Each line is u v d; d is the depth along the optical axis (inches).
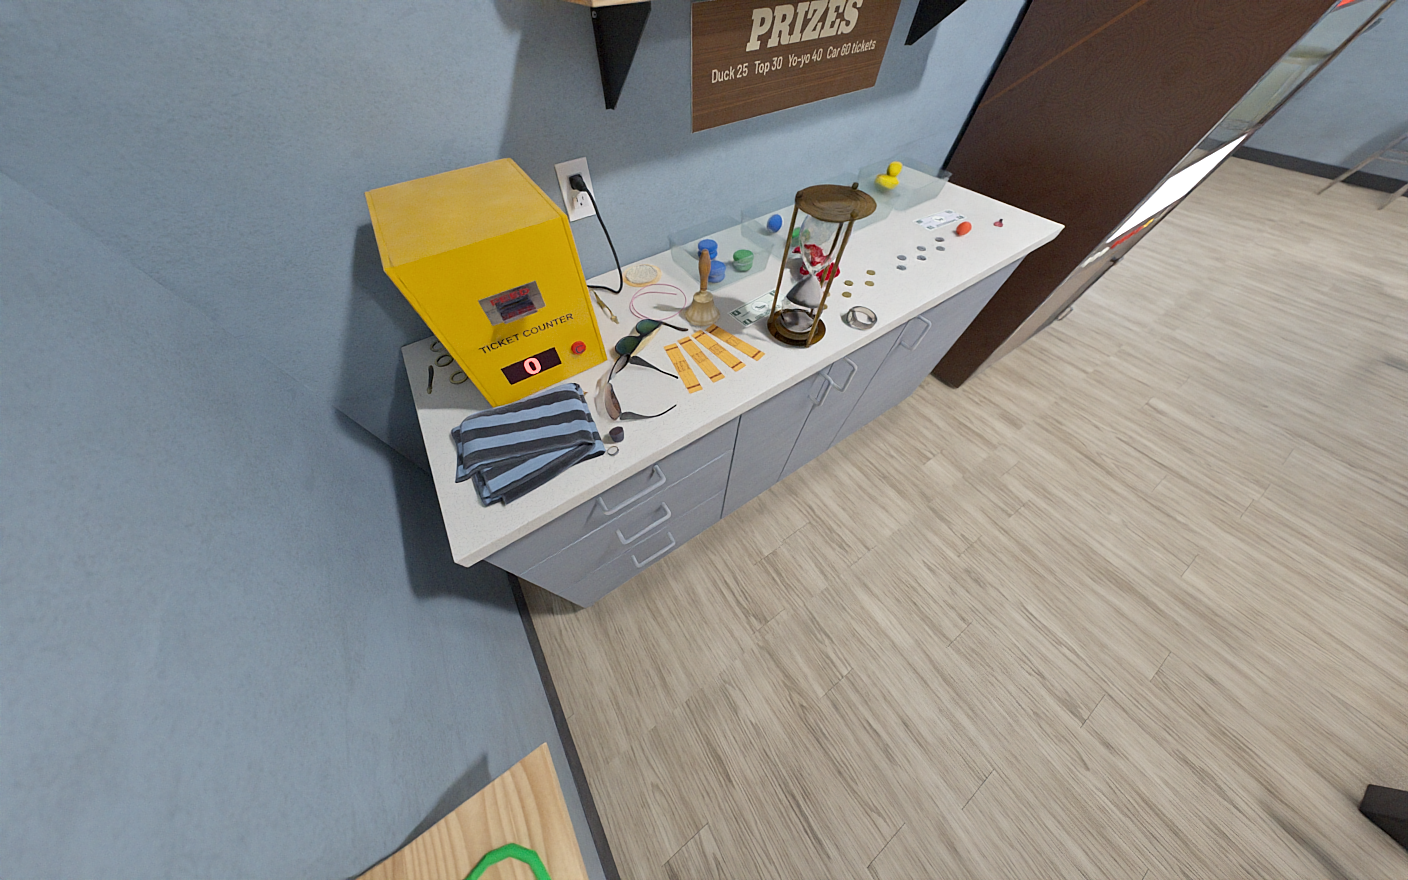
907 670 45.65
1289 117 121.14
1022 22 43.00
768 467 47.42
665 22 25.91
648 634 48.76
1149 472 60.52
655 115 29.76
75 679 11.26
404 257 17.52
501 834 17.30
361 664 21.17
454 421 26.16
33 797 9.63
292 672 17.36
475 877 16.26
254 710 15.17
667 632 48.83
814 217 22.30
